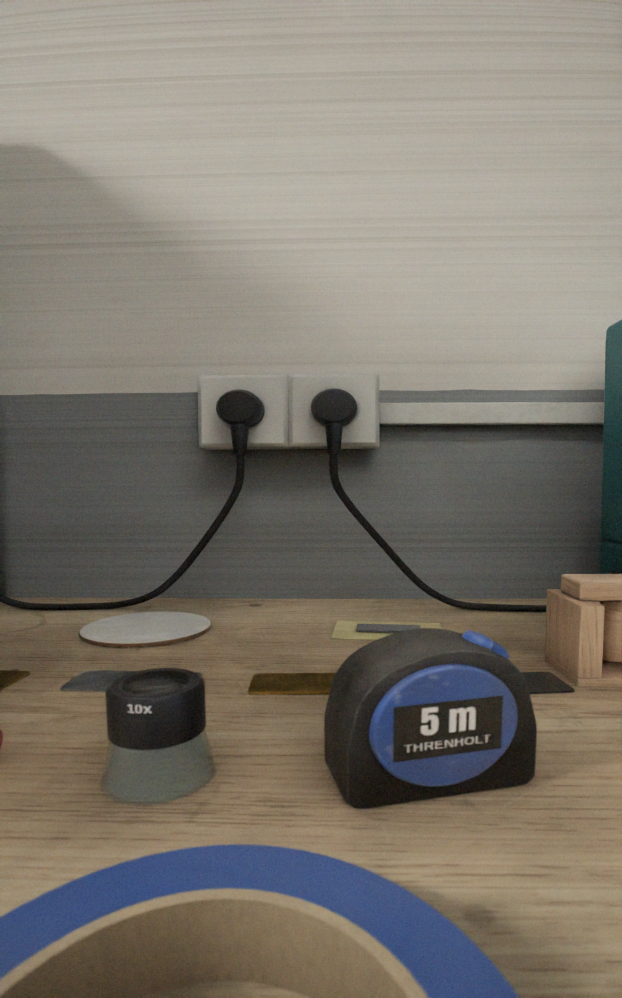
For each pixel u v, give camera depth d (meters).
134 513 0.536
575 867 0.152
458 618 0.443
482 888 0.144
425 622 0.431
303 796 0.189
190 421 0.528
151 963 0.113
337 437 0.463
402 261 0.510
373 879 0.121
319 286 0.514
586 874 0.149
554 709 0.261
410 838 0.166
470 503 0.526
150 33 0.500
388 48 0.495
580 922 0.132
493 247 0.507
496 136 0.499
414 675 0.178
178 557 0.538
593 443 0.519
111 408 0.529
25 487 0.537
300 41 0.497
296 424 0.483
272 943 0.115
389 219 0.508
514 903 0.139
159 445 0.530
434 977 0.096
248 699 0.276
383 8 0.492
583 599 0.296
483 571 0.531
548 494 0.524
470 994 0.092
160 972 0.114
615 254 0.504
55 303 0.522
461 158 0.501
